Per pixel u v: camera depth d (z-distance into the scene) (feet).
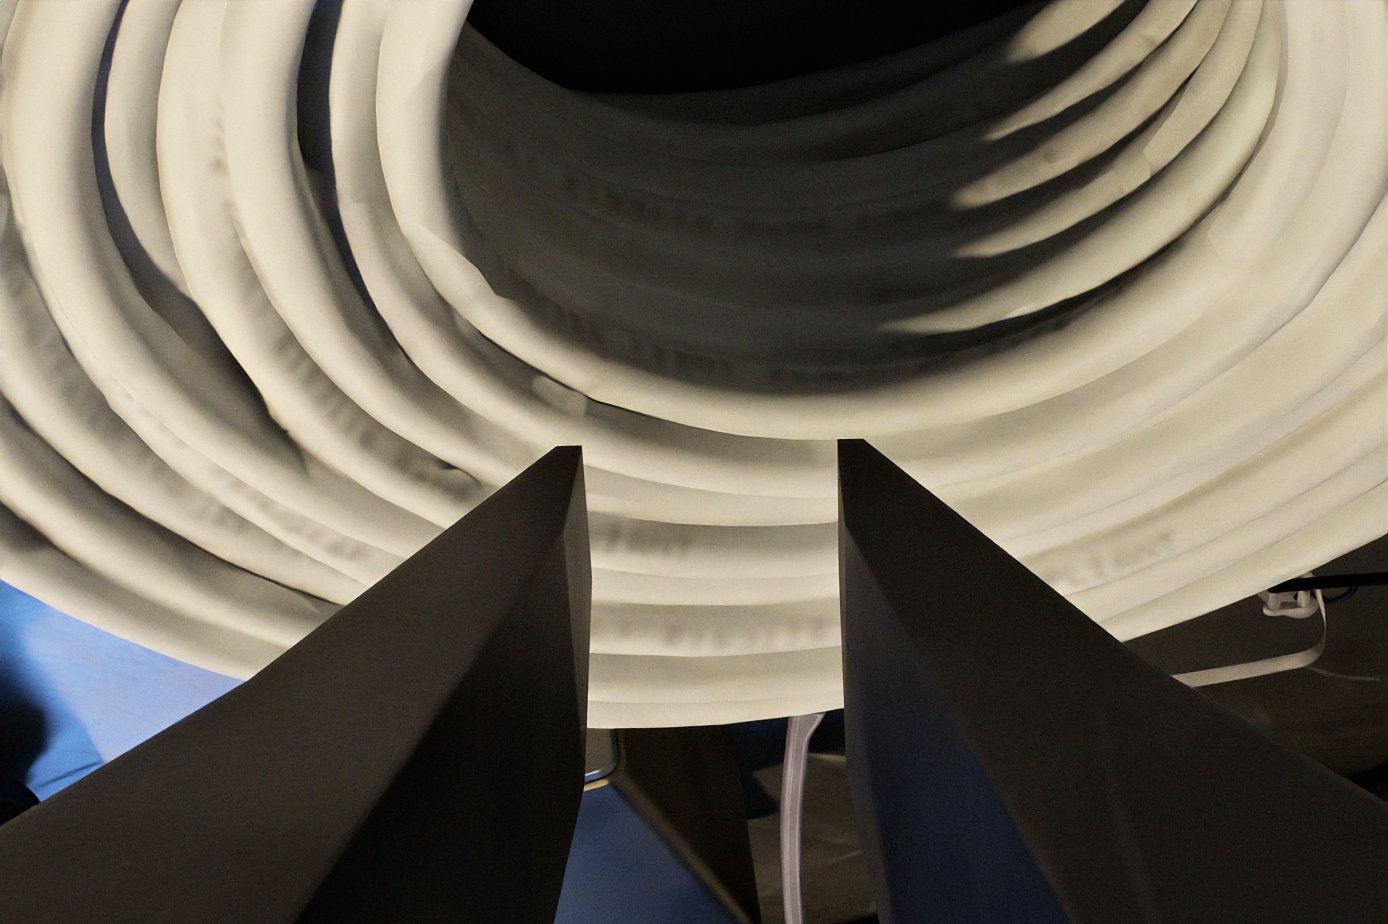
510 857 0.464
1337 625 1.241
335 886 0.359
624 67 0.913
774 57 0.918
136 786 0.385
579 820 1.103
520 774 0.467
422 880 0.405
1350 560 1.201
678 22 0.900
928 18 0.912
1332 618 1.236
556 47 0.902
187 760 0.393
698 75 0.920
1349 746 1.329
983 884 0.392
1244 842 0.356
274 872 0.356
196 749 0.397
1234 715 0.397
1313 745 1.324
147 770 0.390
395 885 0.390
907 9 0.908
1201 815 0.365
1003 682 0.412
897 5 0.906
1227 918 0.336
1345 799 0.368
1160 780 0.376
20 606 1.108
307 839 0.366
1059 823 0.364
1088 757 0.384
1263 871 0.348
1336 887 0.343
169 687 1.166
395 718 0.406
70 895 0.352
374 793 0.380
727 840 1.190
